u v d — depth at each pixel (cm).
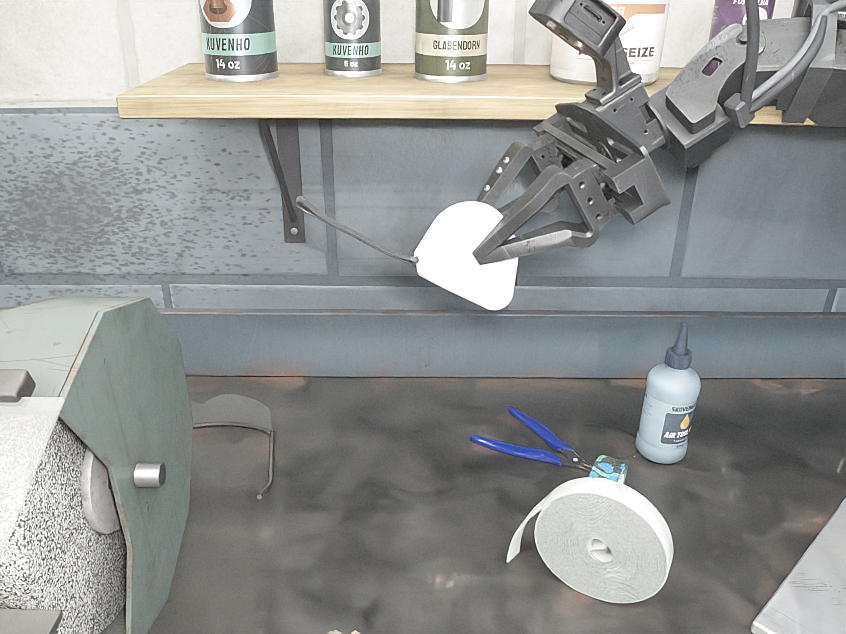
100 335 40.1
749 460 73.8
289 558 61.2
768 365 87.3
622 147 45.7
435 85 60.0
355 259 83.4
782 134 76.9
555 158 49.8
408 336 85.2
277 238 82.2
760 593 57.9
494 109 56.0
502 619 55.7
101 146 77.2
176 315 83.8
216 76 61.7
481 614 56.1
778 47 43.3
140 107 55.8
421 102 55.8
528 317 84.1
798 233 82.2
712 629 54.8
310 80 62.1
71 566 40.8
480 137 77.1
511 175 49.5
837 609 54.8
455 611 56.4
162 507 50.2
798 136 77.0
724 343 85.9
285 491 69.0
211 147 77.4
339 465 72.7
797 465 73.0
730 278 84.9
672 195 80.1
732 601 57.2
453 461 73.5
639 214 41.2
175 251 82.8
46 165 77.9
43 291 85.1
